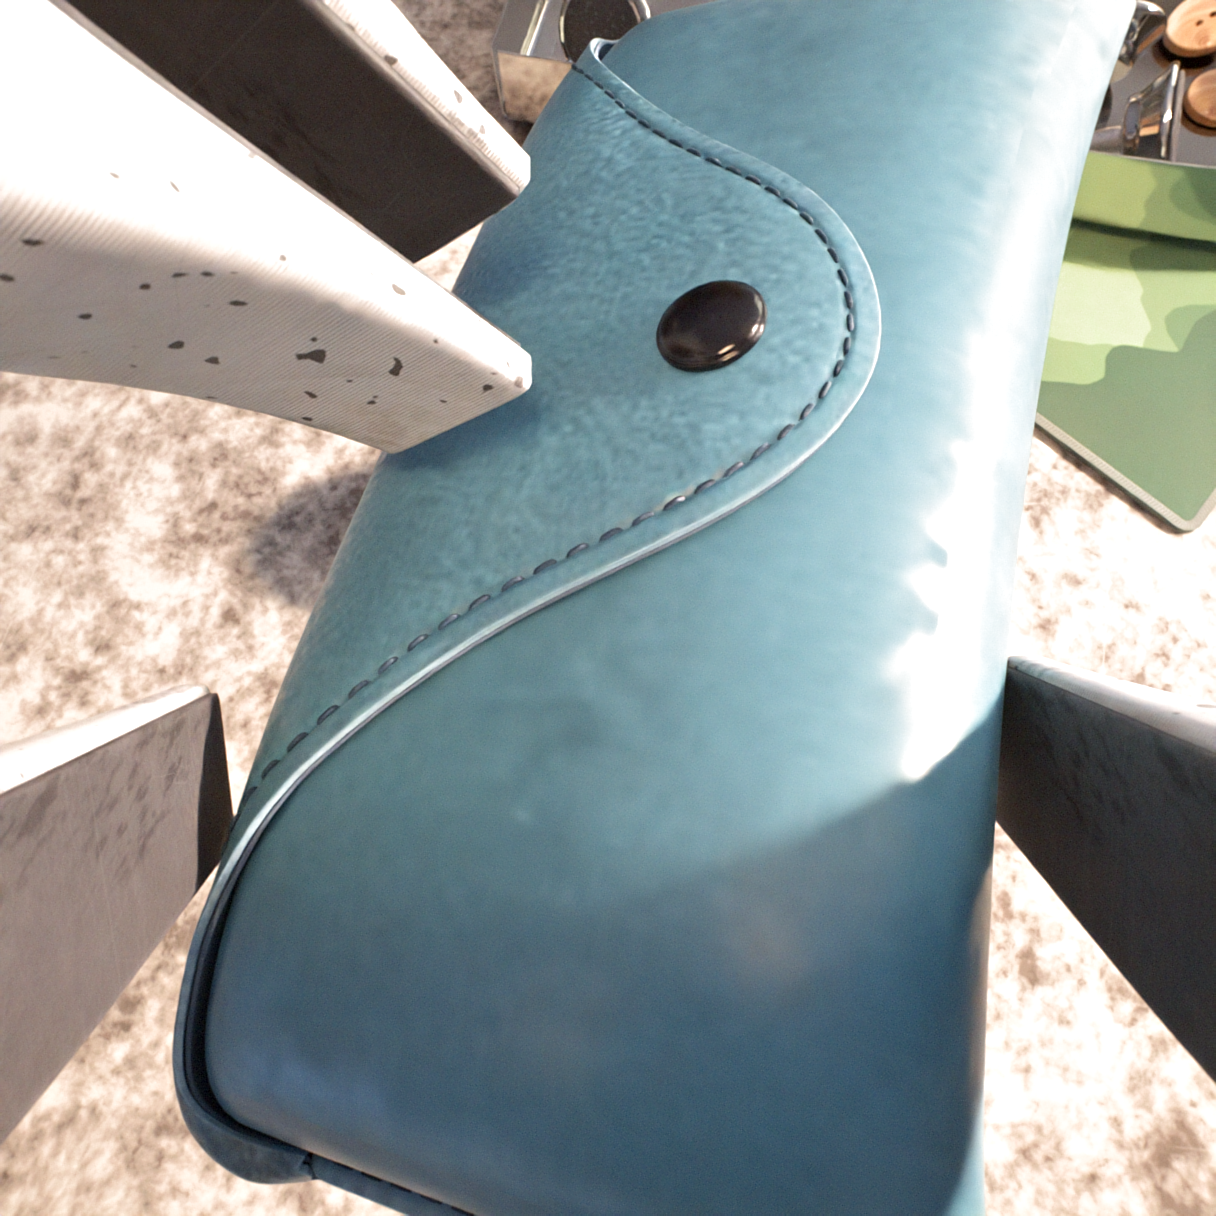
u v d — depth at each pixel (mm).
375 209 86
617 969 73
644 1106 69
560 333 101
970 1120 71
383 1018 79
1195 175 402
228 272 57
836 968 70
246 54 70
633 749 79
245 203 56
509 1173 73
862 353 90
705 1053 69
